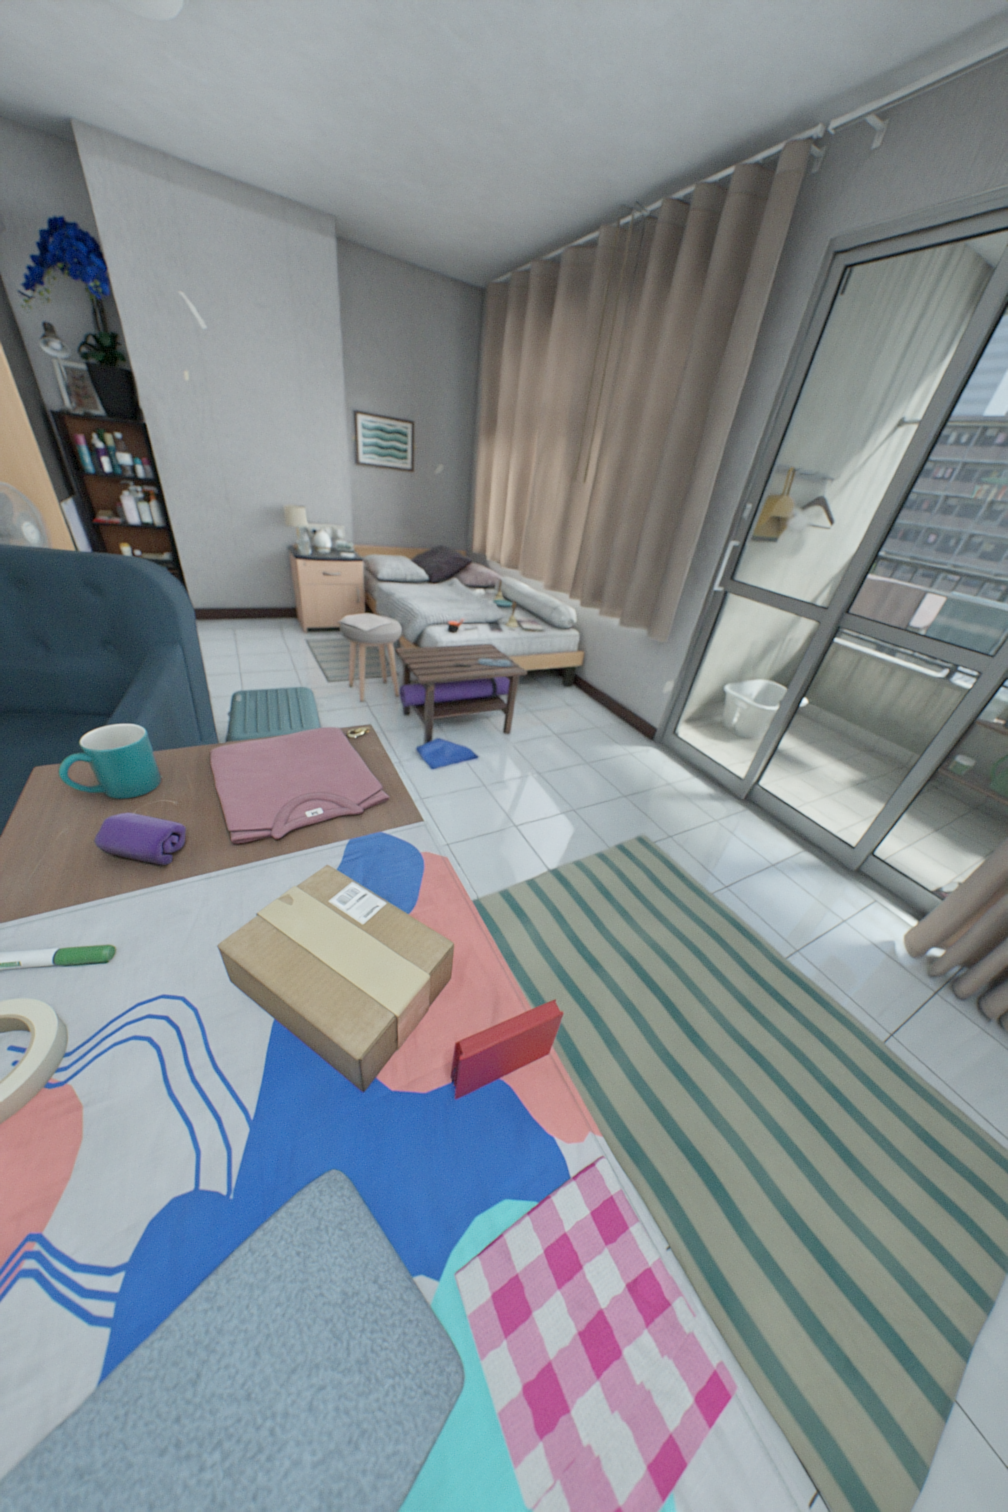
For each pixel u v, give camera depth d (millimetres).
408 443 3690
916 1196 1012
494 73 1516
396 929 507
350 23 1416
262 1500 237
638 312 2169
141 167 2263
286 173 2291
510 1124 427
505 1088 451
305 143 2032
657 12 1242
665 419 2131
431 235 2705
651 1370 316
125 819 612
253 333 2742
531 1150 413
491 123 1741
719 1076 1169
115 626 1318
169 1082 420
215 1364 270
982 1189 1036
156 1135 388
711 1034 1258
